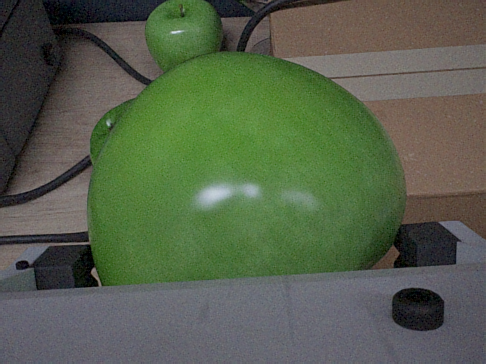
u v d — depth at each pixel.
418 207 0.318
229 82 0.112
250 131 0.105
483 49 0.377
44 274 0.117
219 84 0.112
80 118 0.547
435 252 0.117
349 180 0.107
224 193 0.102
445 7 0.410
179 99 0.111
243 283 0.080
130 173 0.112
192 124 0.108
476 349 0.060
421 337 0.063
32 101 0.531
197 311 0.072
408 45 0.385
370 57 0.379
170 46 0.527
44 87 0.556
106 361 0.062
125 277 0.112
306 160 0.104
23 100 0.513
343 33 0.398
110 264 0.115
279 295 0.075
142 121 0.113
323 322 0.067
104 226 0.116
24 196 0.476
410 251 0.121
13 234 0.464
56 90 0.575
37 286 0.118
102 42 0.592
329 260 0.104
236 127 0.106
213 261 0.103
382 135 0.123
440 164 0.317
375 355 0.060
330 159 0.106
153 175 0.108
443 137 0.330
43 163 0.512
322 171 0.104
